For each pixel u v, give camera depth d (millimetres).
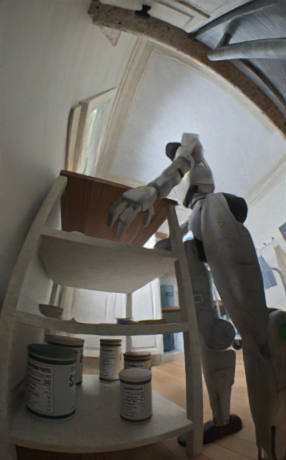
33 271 444
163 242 679
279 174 2574
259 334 161
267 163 2535
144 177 2996
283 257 2245
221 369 270
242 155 2476
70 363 258
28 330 392
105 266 487
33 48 108
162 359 1151
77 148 593
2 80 100
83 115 481
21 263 271
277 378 101
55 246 379
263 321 169
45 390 180
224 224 281
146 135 2296
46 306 340
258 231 3035
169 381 652
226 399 213
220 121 2012
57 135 385
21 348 311
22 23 55
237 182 3025
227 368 269
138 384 244
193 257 482
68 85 298
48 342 418
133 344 1047
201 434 130
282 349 130
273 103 285
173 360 1161
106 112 1386
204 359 310
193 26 137
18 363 267
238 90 289
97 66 432
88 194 545
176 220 547
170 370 868
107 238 793
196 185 558
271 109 303
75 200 567
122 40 538
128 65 1313
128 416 187
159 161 2700
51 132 335
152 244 1768
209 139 2296
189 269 462
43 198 431
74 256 427
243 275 220
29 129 227
